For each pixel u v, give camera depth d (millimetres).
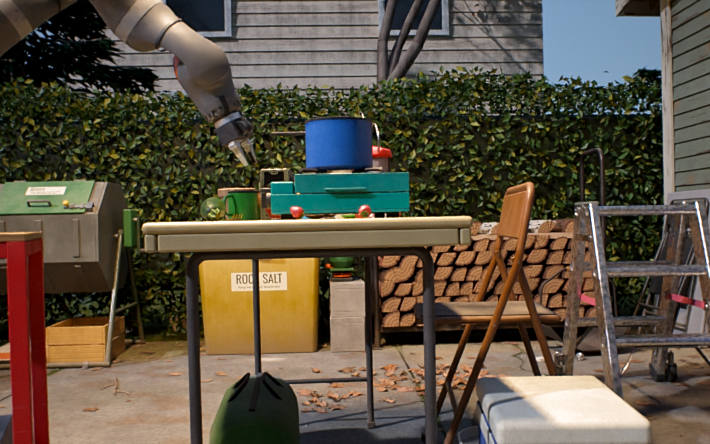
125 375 3310
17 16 1537
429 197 4401
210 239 1244
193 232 1241
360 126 1513
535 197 4544
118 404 2768
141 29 1627
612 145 4569
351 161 1501
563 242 3929
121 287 3919
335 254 1324
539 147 4516
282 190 1353
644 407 2574
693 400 2650
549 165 4547
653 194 4520
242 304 3783
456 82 4426
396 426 2412
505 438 1303
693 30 4003
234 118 1706
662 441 2177
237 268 3770
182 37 1625
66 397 2891
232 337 3790
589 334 3815
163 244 1238
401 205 1368
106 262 3665
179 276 4421
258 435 1742
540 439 1300
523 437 1302
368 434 2327
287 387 2107
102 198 3623
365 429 2384
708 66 3858
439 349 3842
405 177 1369
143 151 4399
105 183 3703
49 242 3528
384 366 3420
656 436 2229
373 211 1364
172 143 4410
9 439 1631
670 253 2794
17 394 1367
